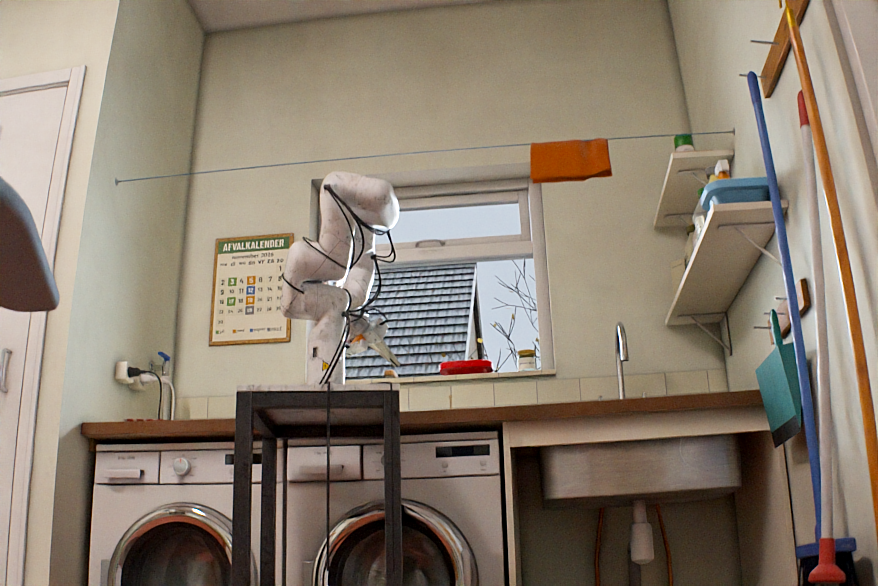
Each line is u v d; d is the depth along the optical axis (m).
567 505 2.579
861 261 1.649
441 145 3.393
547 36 3.516
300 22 3.686
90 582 2.365
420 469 2.370
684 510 2.822
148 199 3.065
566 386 3.006
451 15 3.606
